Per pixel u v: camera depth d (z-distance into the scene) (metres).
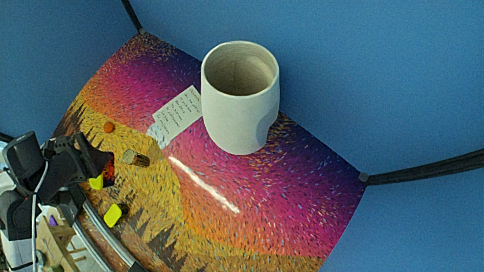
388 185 0.464
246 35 0.414
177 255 0.486
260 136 0.433
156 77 0.674
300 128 0.639
